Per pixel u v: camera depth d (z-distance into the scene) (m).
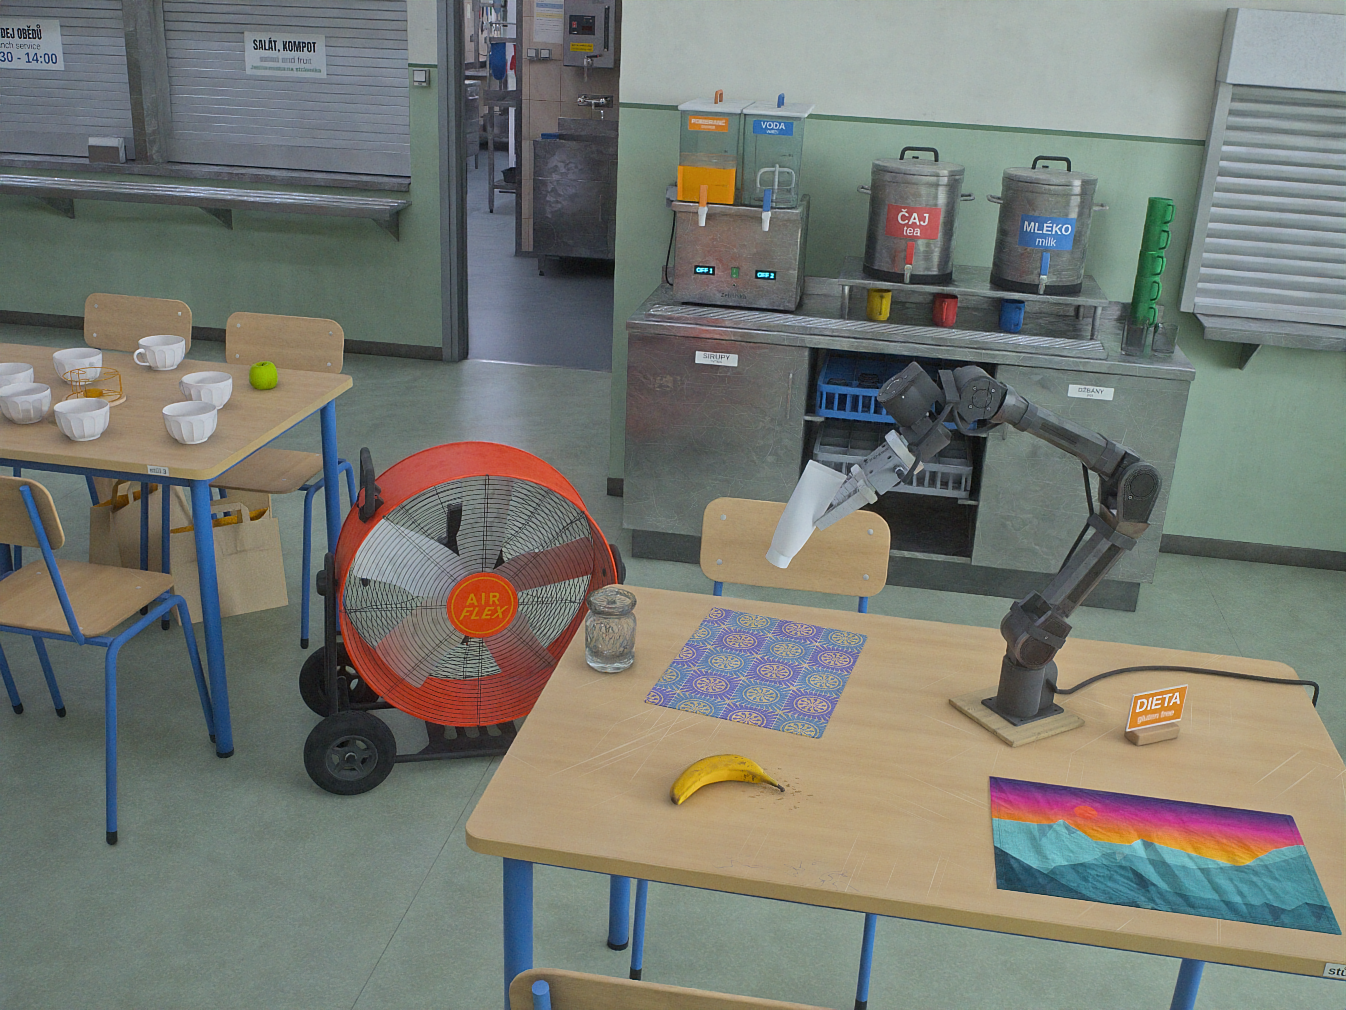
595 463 5.274
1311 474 4.485
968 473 4.112
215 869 2.777
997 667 2.163
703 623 2.264
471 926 2.650
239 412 3.238
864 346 3.963
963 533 4.375
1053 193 3.882
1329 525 4.537
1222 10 4.024
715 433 4.156
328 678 3.029
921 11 4.174
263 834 2.901
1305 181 4.134
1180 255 4.304
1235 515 4.581
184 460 2.903
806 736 1.935
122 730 3.268
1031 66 4.177
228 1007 2.404
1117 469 1.860
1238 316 4.305
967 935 2.691
